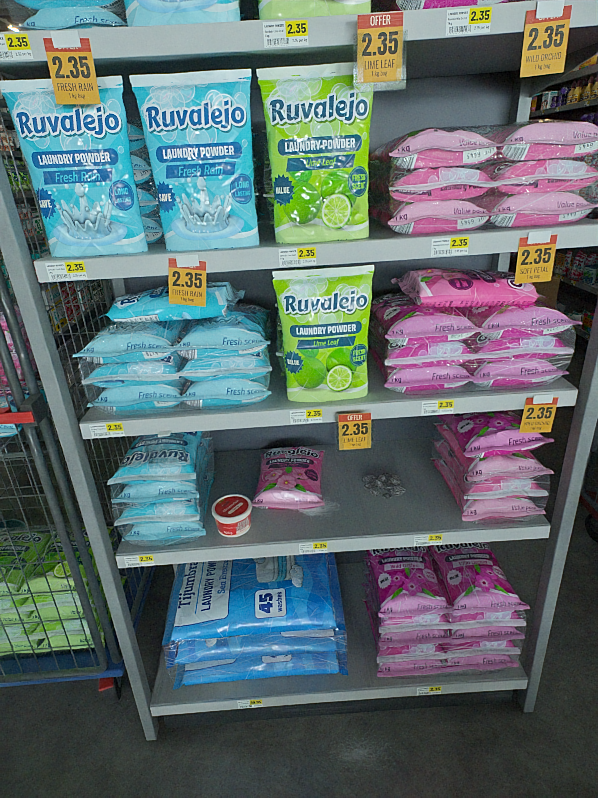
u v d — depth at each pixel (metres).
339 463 1.500
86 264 0.903
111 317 1.008
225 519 1.194
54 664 1.478
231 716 1.470
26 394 1.312
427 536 1.205
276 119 0.849
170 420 1.044
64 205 0.879
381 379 1.157
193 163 0.859
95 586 1.312
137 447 1.207
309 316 0.989
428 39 0.785
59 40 0.759
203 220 0.896
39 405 1.051
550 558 1.234
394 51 0.763
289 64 0.917
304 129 0.849
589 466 2.007
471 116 1.227
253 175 0.893
